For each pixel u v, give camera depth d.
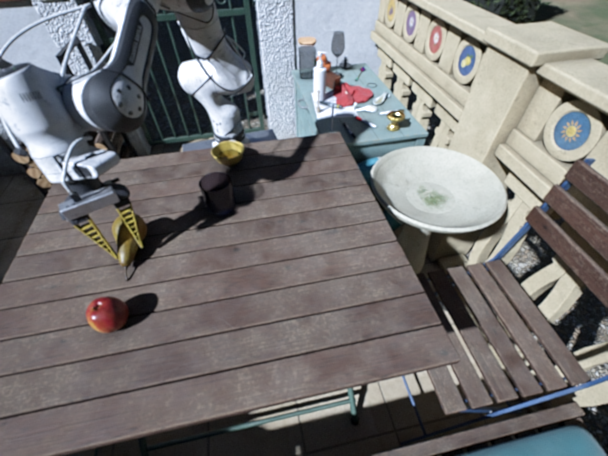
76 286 0.675
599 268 0.725
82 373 0.554
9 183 2.094
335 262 0.707
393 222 1.612
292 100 2.162
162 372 0.553
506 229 1.159
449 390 0.770
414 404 1.090
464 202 1.024
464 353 0.829
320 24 1.860
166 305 0.641
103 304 0.571
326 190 0.880
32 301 0.652
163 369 0.556
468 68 1.208
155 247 0.745
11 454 0.476
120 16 0.547
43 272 0.702
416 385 1.212
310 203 0.839
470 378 0.787
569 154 0.873
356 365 0.555
